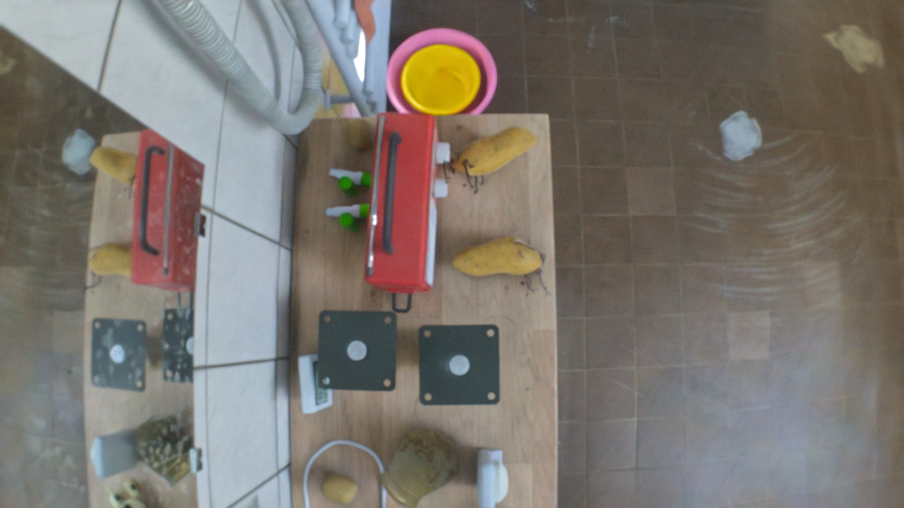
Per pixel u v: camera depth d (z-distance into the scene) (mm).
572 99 1657
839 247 1575
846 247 1574
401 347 742
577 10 1706
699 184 1611
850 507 1442
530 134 720
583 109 1652
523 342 741
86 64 302
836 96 1657
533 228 764
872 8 1716
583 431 1508
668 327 1548
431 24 1703
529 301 749
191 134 465
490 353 655
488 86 1576
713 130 1638
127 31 347
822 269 1565
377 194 642
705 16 1702
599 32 1692
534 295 750
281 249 727
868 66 1677
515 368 736
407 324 747
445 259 759
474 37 1694
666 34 1691
